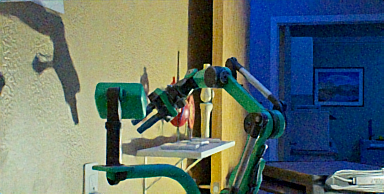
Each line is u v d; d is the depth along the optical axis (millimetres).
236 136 2825
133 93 1090
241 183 1254
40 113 1151
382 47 8781
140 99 1093
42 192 1163
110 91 1060
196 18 2585
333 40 8937
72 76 1298
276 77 4816
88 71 1387
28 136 1105
